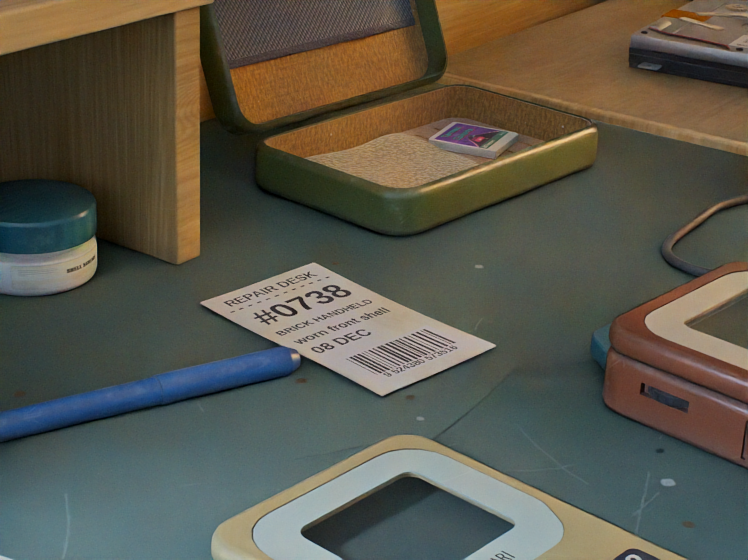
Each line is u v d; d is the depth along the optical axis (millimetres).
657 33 937
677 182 722
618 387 503
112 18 537
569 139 713
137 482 458
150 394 497
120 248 623
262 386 518
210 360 534
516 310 582
